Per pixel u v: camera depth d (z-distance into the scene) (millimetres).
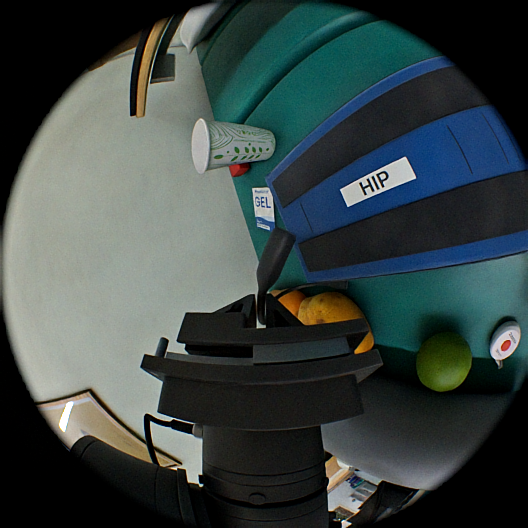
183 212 382
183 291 386
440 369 79
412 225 98
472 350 78
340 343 64
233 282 463
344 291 224
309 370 54
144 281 330
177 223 375
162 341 66
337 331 66
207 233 420
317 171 148
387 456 64
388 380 164
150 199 329
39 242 114
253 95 198
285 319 103
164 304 357
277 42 86
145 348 319
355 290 208
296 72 117
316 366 55
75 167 166
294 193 184
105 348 250
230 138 163
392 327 174
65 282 189
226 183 444
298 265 286
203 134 182
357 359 55
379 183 108
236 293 467
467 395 56
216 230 434
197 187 398
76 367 171
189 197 388
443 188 68
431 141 57
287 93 149
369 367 52
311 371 53
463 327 91
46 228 131
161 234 353
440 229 80
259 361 60
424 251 96
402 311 158
